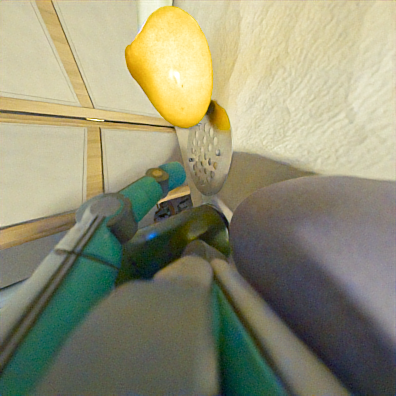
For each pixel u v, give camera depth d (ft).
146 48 0.181
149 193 0.168
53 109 1.104
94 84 1.208
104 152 1.148
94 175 0.958
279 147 0.188
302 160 0.165
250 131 0.228
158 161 1.357
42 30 0.931
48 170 0.874
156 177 0.194
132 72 0.207
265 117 0.196
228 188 0.335
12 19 0.850
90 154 1.051
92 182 0.921
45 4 0.886
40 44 0.950
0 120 0.931
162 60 0.184
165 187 0.211
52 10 0.911
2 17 0.828
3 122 0.945
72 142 1.077
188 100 0.228
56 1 0.917
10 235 0.610
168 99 0.223
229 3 0.205
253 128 0.221
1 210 0.669
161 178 0.197
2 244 0.588
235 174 0.295
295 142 0.167
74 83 1.117
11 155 0.838
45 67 1.005
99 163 1.035
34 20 0.897
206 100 0.253
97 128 1.254
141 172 1.181
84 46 1.077
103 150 1.156
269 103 0.186
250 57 0.195
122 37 1.188
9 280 3.311
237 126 0.254
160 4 0.320
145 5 0.320
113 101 1.345
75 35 1.027
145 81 0.211
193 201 0.669
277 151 0.192
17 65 0.930
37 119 1.039
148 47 0.180
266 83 0.183
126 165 1.160
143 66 0.195
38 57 0.968
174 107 0.236
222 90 0.268
